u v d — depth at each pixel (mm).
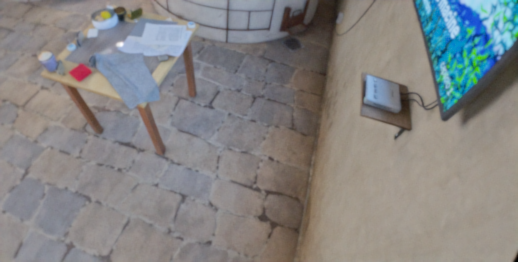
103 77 1427
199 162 1973
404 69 928
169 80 2411
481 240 396
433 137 646
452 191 518
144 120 1587
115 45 1582
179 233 1673
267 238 1709
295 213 1818
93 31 1640
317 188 1706
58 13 2884
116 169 1880
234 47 2757
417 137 725
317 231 1418
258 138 2141
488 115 468
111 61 1494
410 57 901
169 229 1684
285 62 2698
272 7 2523
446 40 566
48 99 2169
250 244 1676
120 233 1635
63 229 1598
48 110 2104
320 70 2677
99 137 2014
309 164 2049
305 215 1802
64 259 1498
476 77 436
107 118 2115
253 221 1762
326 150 1769
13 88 2202
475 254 397
